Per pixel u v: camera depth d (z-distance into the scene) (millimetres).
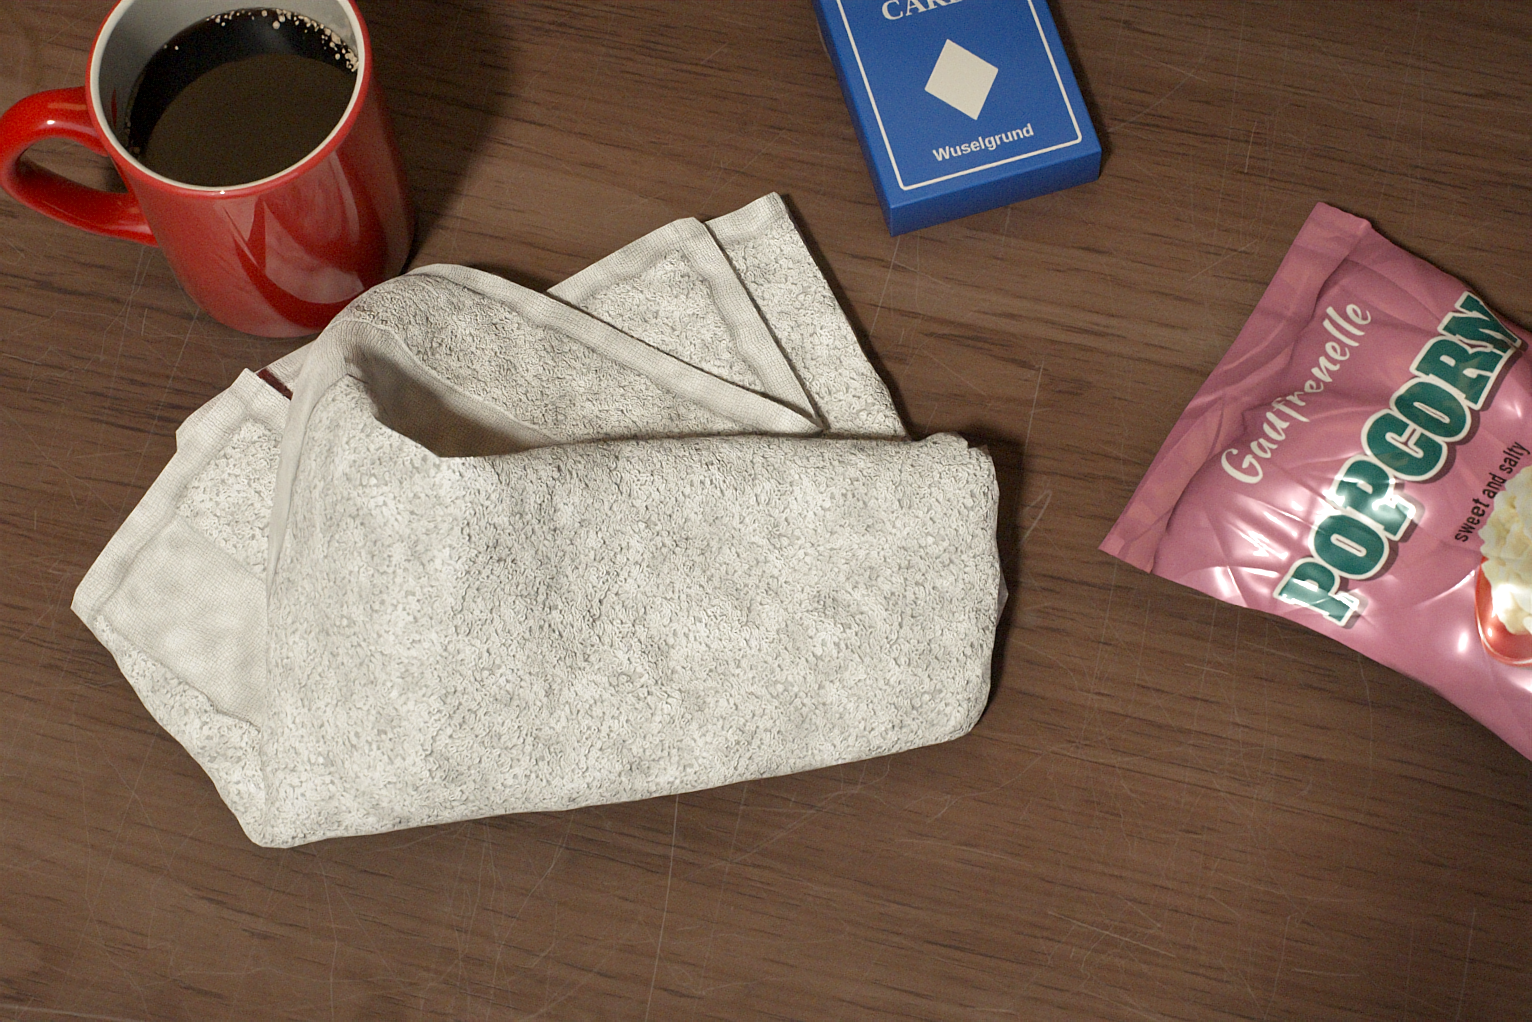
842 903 804
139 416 872
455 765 778
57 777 829
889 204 867
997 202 882
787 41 912
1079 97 878
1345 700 820
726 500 796
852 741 800
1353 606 801
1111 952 795
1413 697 819
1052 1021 788
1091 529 844
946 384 864
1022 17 889
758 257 868
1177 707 821
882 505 800
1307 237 855
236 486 831
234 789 810
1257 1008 787
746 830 813
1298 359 833
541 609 776
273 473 830
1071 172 878
